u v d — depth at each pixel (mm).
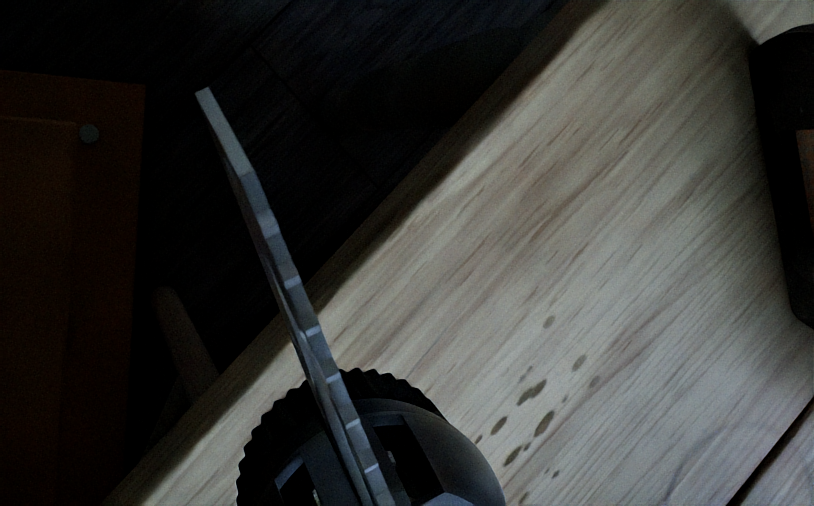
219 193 1021
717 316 346
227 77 1014
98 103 965
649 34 329
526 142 318
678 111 335
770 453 360
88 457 989
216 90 1012
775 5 343
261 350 307
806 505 364
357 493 124
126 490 302
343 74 1051
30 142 442
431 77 681
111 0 973
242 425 297
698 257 342
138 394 1011
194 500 294
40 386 451
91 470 990
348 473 125
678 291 340
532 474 328
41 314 449
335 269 314
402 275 309
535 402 326
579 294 328
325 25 1041
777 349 355
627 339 335
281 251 74
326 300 303
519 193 319
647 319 337
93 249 975
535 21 540
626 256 333
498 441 323
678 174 337
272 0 1022
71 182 449
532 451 328
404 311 310
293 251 1049
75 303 973
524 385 325
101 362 985
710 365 347
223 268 1028
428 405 156
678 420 344
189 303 1020
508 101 317
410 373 312
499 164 316
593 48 323
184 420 313
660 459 343
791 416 359
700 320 344
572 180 324
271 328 318
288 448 140
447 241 312
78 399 981
